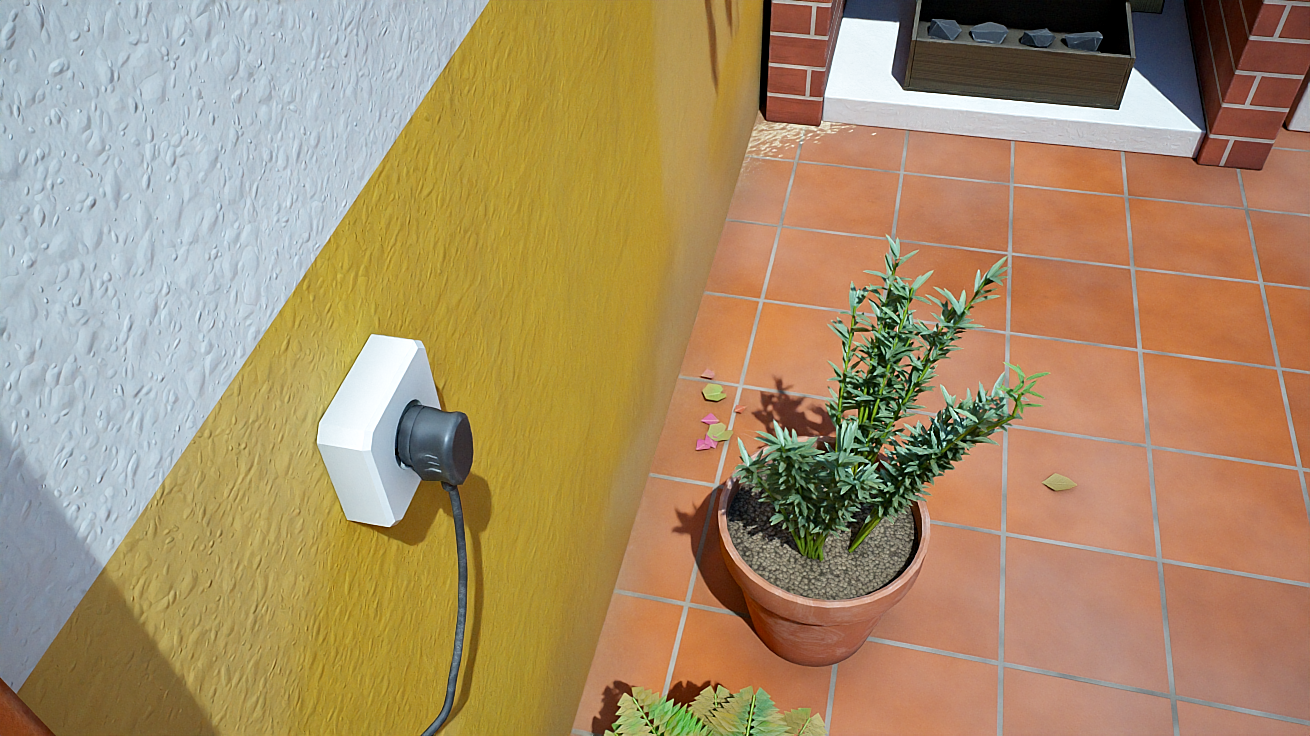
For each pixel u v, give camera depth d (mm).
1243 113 1968
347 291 597
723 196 1928
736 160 2024
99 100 393
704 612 1437
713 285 1874
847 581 1239
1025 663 1374
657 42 1246
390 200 633
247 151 487
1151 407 1655
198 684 511
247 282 501
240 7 467
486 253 800
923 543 1241
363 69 579
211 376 484
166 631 480
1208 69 2086
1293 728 1308
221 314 485
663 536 1521
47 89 369
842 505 1092
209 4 446
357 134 583
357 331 616
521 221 867
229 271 486
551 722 1222
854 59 2242
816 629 1263
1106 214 1970
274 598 568
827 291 1855
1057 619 1415
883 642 1399
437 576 799
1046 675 1362
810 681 1365
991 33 2252
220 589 517
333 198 568
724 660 1388
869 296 1843
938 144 2133
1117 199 1998
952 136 2149
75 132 384
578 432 1149
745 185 2063
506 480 928
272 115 502
